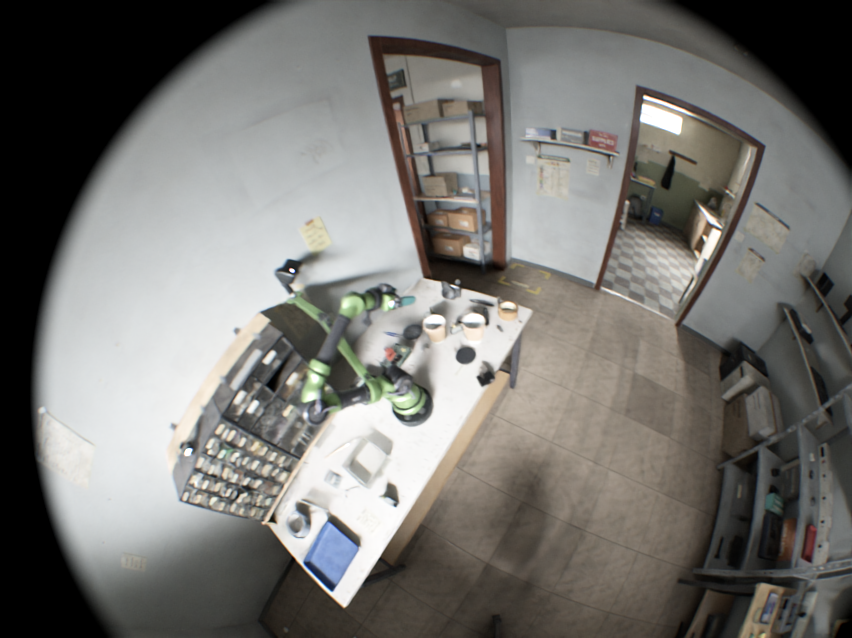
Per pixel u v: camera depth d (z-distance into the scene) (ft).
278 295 2.492
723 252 3.947
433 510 4.926
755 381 4.130
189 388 1.702
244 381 1.756
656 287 7.984
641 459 4.987
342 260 3.149
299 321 2.970
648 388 5.867
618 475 4.892
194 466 1.345
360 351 3.982
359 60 1.005
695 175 7.334
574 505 4.712
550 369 6.400
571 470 5.092
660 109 5.083
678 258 9.303
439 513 4.885
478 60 2.115
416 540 4.616
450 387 3.486
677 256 9.408
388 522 2.642
